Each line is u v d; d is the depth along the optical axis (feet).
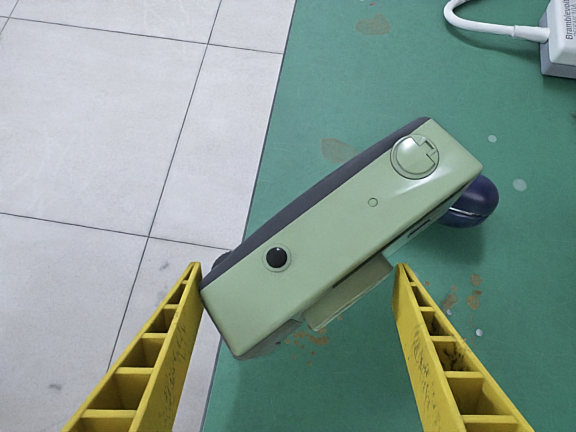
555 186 1.030
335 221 0.579
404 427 0.840
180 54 4.373
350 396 0.860
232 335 0.559
